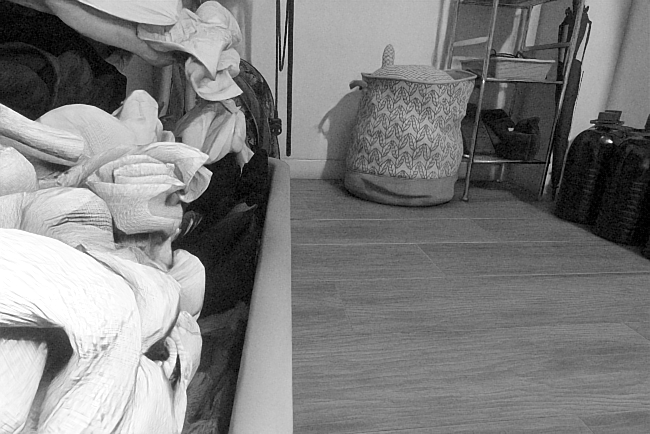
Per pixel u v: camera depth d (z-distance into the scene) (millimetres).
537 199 1546
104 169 158
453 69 1525
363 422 507
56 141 146
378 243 1072
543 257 1031
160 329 99
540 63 1397
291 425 139
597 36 1505
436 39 1636
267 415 140
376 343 661
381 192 1406
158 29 367
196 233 404
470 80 1375
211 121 395
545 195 1635
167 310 99
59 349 79
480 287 862
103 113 215
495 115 1663
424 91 1286
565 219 1332
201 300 163
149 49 369
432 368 609
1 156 132
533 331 714
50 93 276
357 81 1395
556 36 1569
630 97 1491
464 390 568
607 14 1485
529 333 707
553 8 1585
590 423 522
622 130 1156
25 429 72
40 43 327
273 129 1280
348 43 1594
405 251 1029
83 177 170
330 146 1711
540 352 658
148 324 92
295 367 598
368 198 1436
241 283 267
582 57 1430
